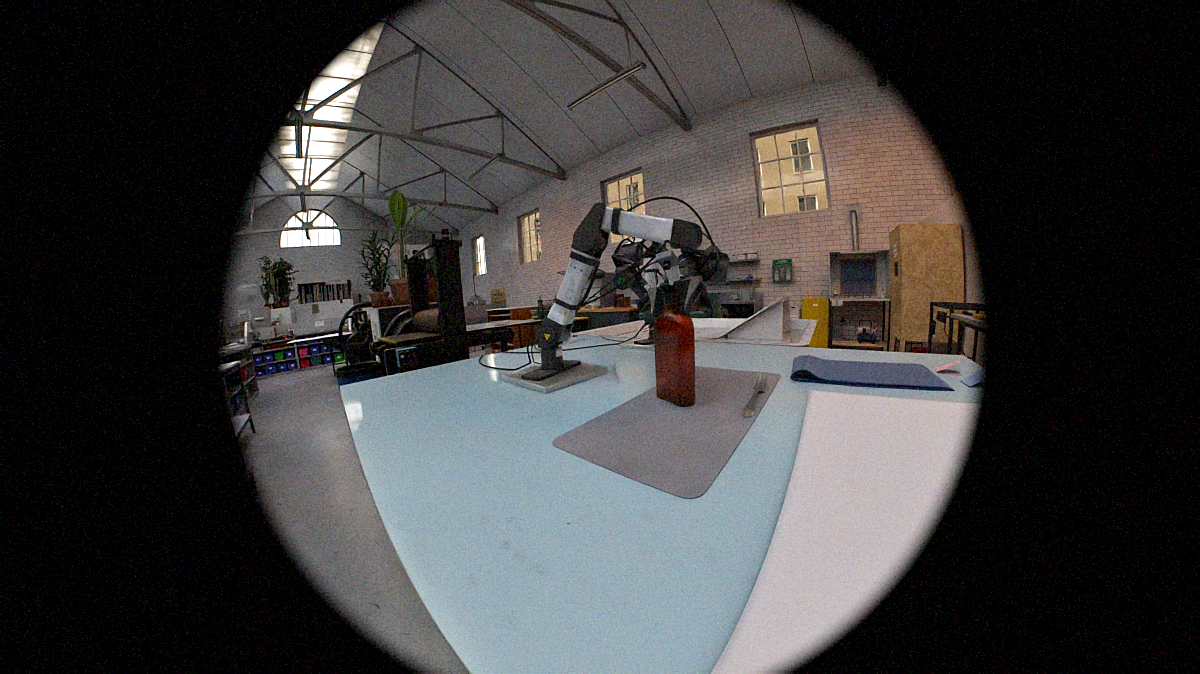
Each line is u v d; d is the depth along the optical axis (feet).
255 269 28.893
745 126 15.725
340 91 11.776
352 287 41.034
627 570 0.688
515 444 1.461
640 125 19.595
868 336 12.077
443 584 0.622
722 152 17.044
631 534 0.823
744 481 1.016
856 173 12.334
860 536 0.599
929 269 7.097
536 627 0.521
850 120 11.747
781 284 16.226
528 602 0.592
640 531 0.833
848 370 2.088
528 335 19.810
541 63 16.049
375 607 2.509
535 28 13.563
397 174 31.133
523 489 1.081
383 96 19.392
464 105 20.323
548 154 24.577
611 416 1.746
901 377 1.727
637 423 1.622
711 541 0.756
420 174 30.599
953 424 0.952
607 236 2.531
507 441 1.497
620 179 23.215
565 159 24.778
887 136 10.662
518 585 0.643
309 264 35.455
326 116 19.982
